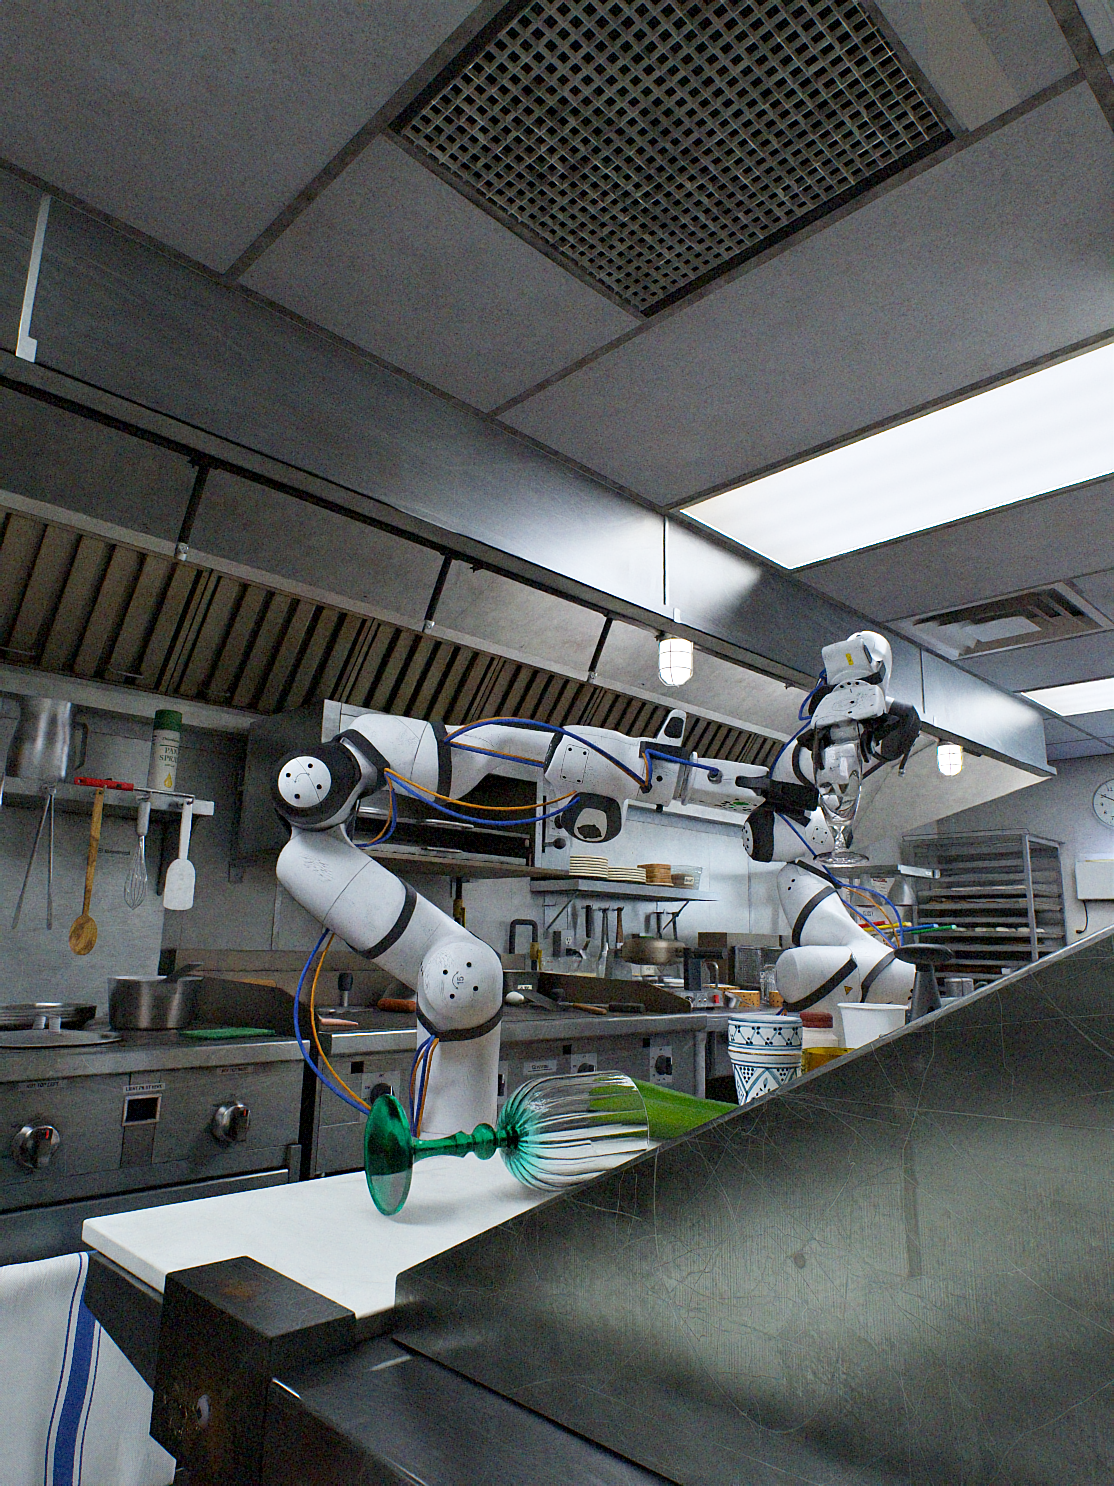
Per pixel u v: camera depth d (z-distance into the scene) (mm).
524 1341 405
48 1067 1467
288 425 1737
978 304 1681
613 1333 373
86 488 2141
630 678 3490
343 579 2623
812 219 1500
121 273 1550
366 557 2573
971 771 4679
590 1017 2528
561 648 3201
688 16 1190
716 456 2222
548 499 2215
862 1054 320
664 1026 2523
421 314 1740
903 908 5543
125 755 2507
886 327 1747
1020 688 4099
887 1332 299
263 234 1556
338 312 1744
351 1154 1872
